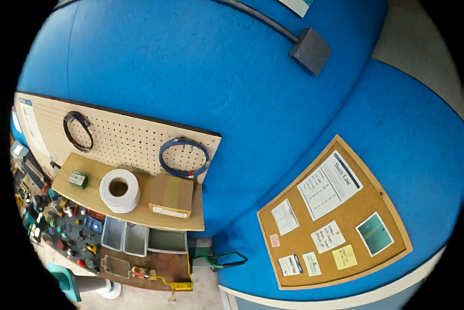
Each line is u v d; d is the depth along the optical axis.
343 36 0.247
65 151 0.230
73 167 0.228
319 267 0.327
